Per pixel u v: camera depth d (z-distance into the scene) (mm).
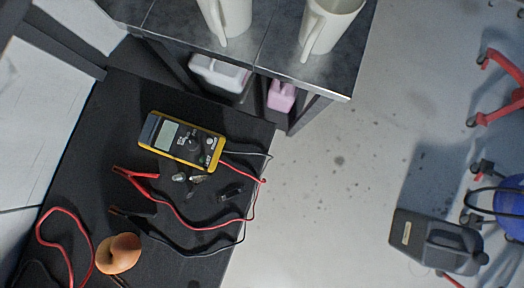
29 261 486
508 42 1517
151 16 534
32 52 398
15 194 451
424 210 1339
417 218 1122
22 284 485
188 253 502
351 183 1361
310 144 1395
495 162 1386
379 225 1325
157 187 523
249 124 547
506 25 1538
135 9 537
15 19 209
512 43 1517
